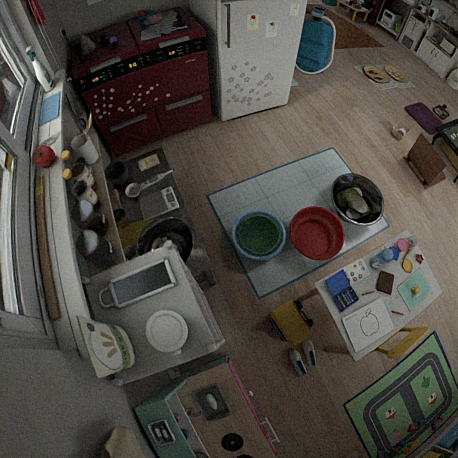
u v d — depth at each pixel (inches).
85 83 53.37
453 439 41.24
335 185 75.47
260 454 35.30
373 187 75.25
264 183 80.86
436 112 102.02
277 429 53.20
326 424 53.29
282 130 90.33
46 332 21.28
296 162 84.45
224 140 87.82
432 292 47.89
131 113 69.58
